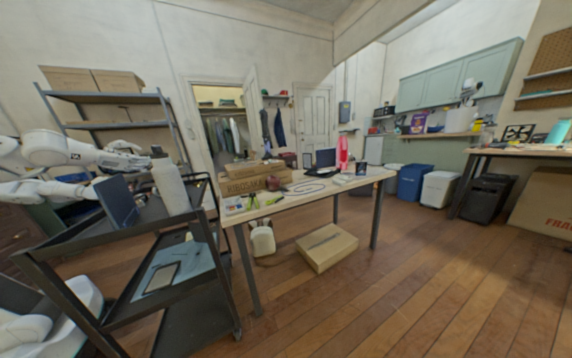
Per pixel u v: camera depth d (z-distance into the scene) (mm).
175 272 704
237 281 1129
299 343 758
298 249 1341
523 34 2243
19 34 1615
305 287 1035
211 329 762
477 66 2503
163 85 2224
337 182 865
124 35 1933
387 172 1028
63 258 1522
